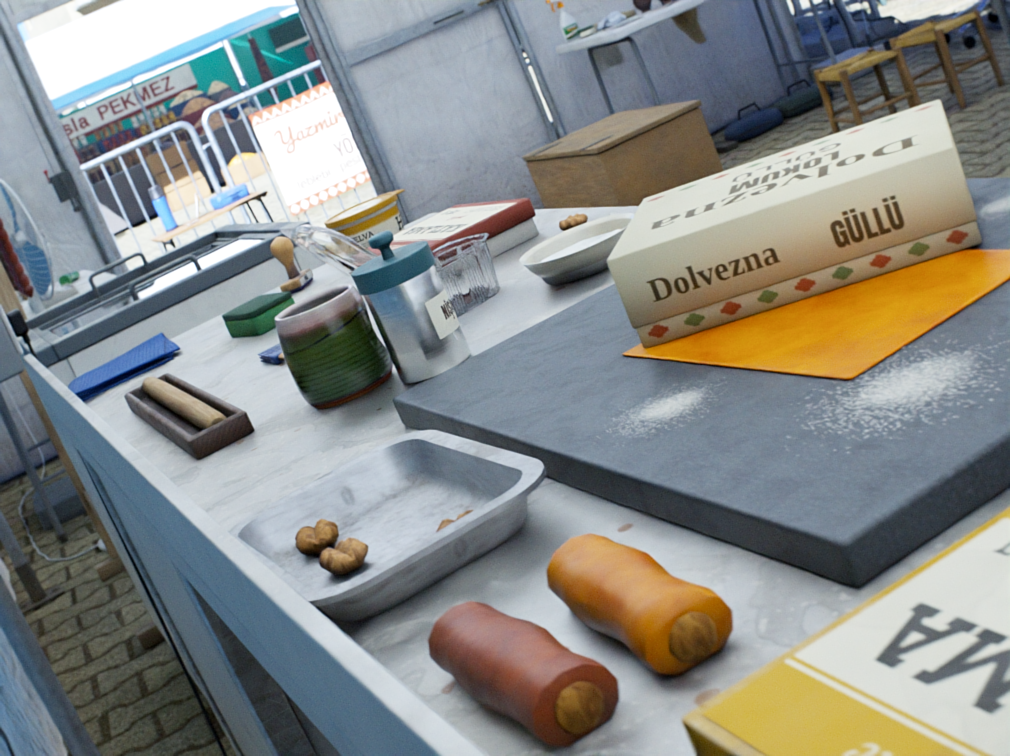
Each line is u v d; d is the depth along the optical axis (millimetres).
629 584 628
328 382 1262
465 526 777
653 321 958
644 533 750
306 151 8740
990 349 727
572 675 574
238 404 1450
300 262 2699
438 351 1229
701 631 592
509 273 1526
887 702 435
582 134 5432
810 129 6490
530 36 6894
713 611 596
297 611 635
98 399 1825
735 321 947
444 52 6731
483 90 6829
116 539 3018
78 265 6184
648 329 963
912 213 893
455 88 6769
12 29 5927
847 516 616
